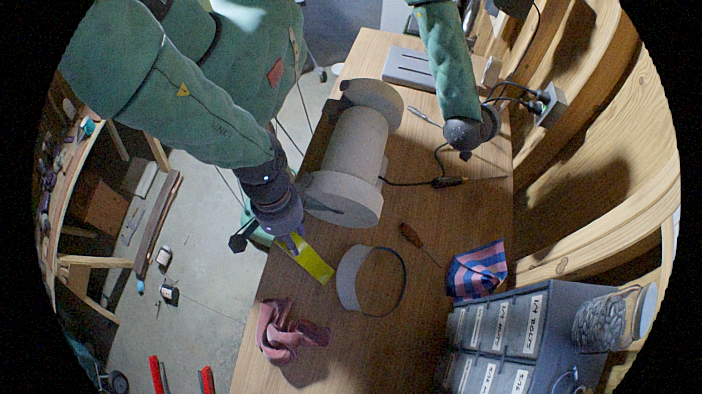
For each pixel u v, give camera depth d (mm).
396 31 1947
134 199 1653
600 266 354
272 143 352
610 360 241
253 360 563
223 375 1230
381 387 548
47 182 797
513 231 877
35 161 1066
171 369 1194
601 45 336
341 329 608
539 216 721
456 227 717
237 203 1670
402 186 763
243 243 436
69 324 916
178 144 220
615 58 324
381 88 622
